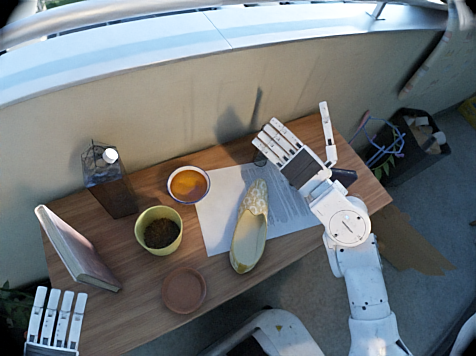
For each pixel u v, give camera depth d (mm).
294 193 786
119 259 605
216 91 647
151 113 599
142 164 747
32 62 430
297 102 890
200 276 600
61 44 468
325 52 726
